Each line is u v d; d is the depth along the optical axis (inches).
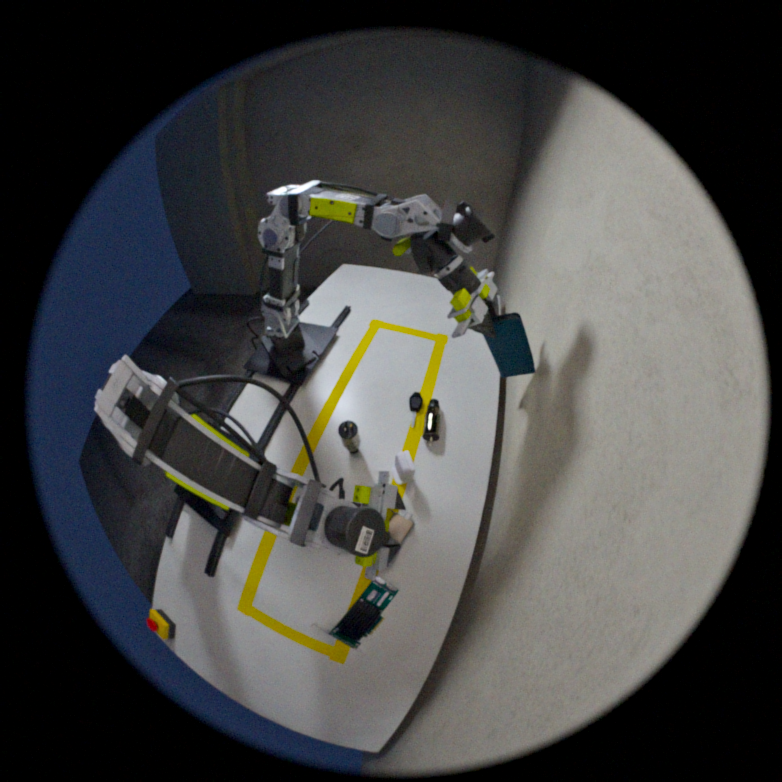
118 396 4.44
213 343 70.55
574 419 11.71
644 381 6.16
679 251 2.81
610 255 8.33
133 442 4.82
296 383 24.34
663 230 3.31
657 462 4.64
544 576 8.79
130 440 4.73
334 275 38.27
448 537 17.95
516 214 35.60
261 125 29.05
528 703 2.70
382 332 30.22
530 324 23.31
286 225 13.12
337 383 25.75
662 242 3.70
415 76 16.29
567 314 14.55
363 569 16.29
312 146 39.40
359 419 23.59
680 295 3.53
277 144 37.38
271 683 8.14
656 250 4.30
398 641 12.75
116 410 5.09
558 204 15.14
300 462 20.92
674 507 3.13
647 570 3.06
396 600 14.93
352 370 26.76
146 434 5.31
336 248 71.15
